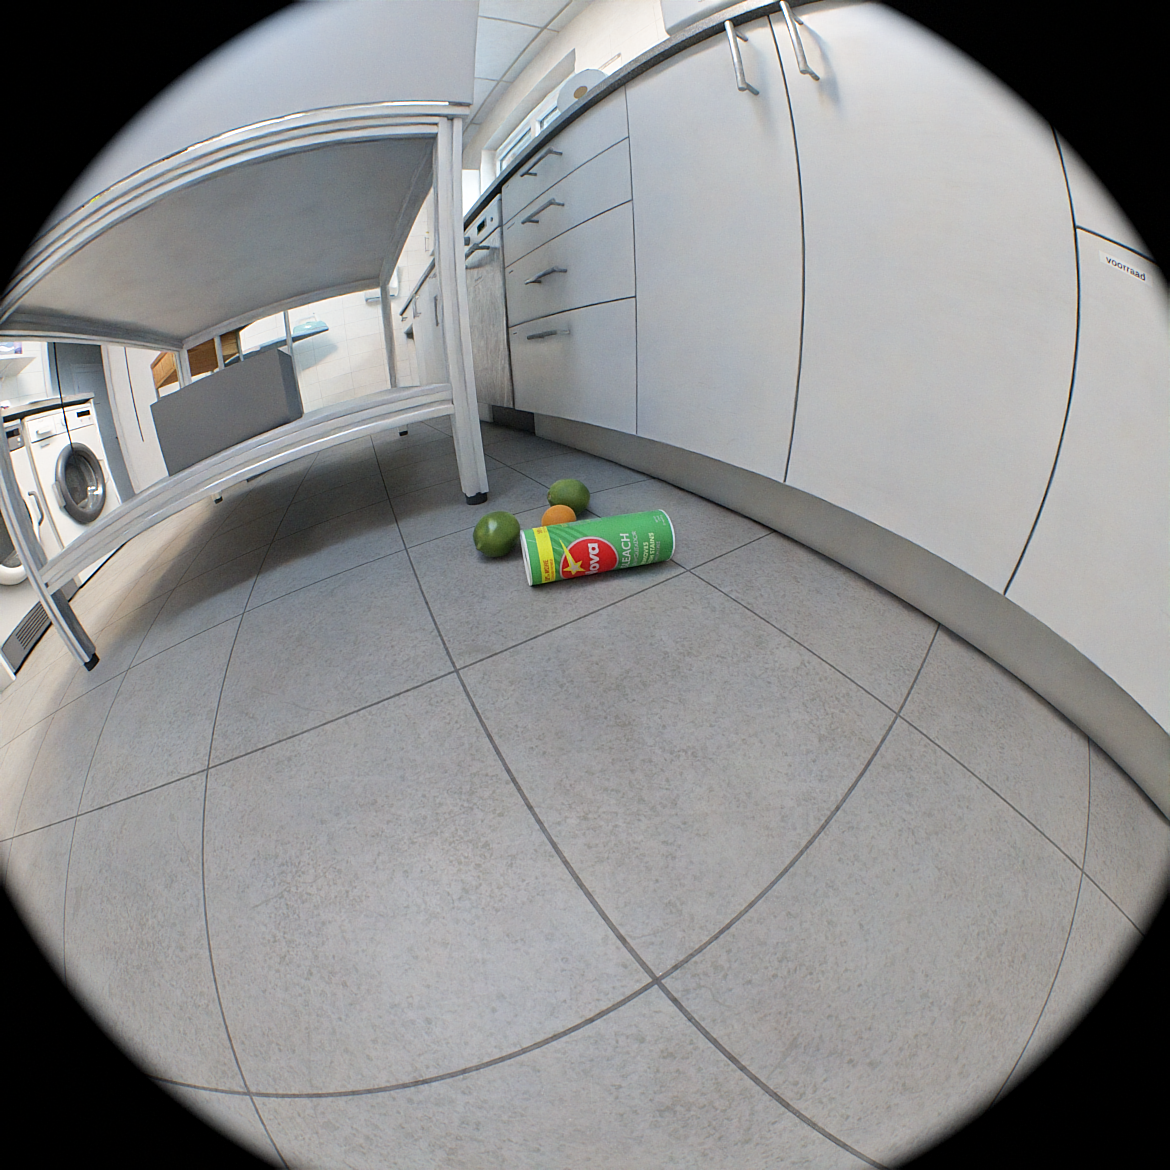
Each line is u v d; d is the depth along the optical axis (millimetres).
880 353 264
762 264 319
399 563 509
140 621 397
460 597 433
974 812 156
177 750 212
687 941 146
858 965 104
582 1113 56
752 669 323
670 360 526
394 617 404
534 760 259
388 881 172
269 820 188
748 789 228
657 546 441
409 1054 76
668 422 590
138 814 136
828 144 145
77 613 423
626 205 418
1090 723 138
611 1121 51
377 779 237
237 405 484
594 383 714
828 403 347
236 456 379
